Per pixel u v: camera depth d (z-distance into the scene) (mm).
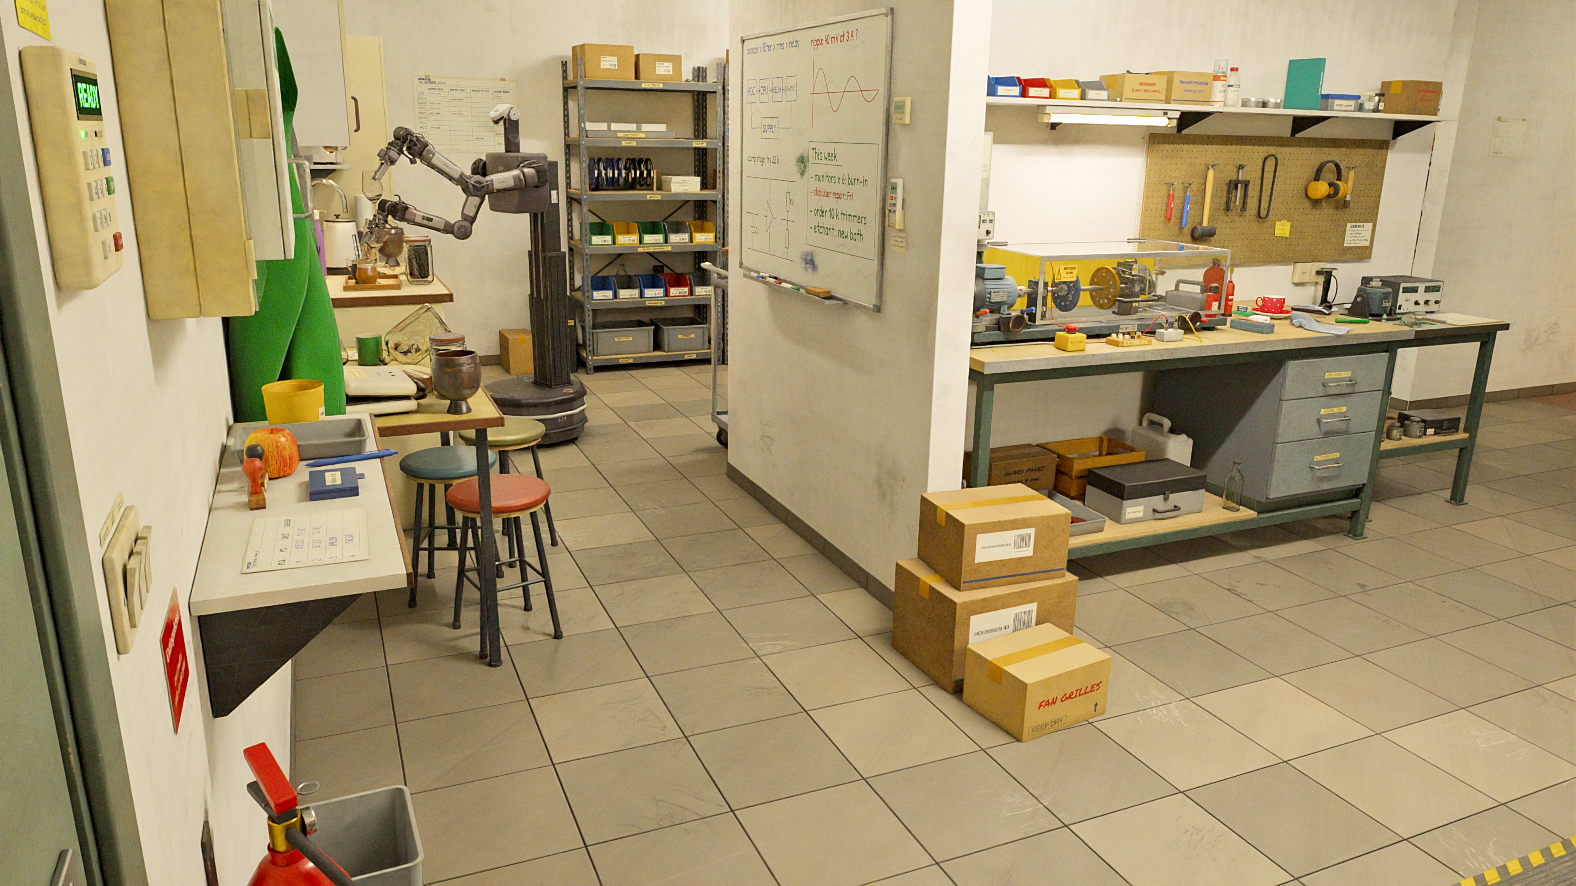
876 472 3497
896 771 2606
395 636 3242
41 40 751
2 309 572
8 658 547
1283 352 3780
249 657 1274
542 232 5099
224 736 1368
